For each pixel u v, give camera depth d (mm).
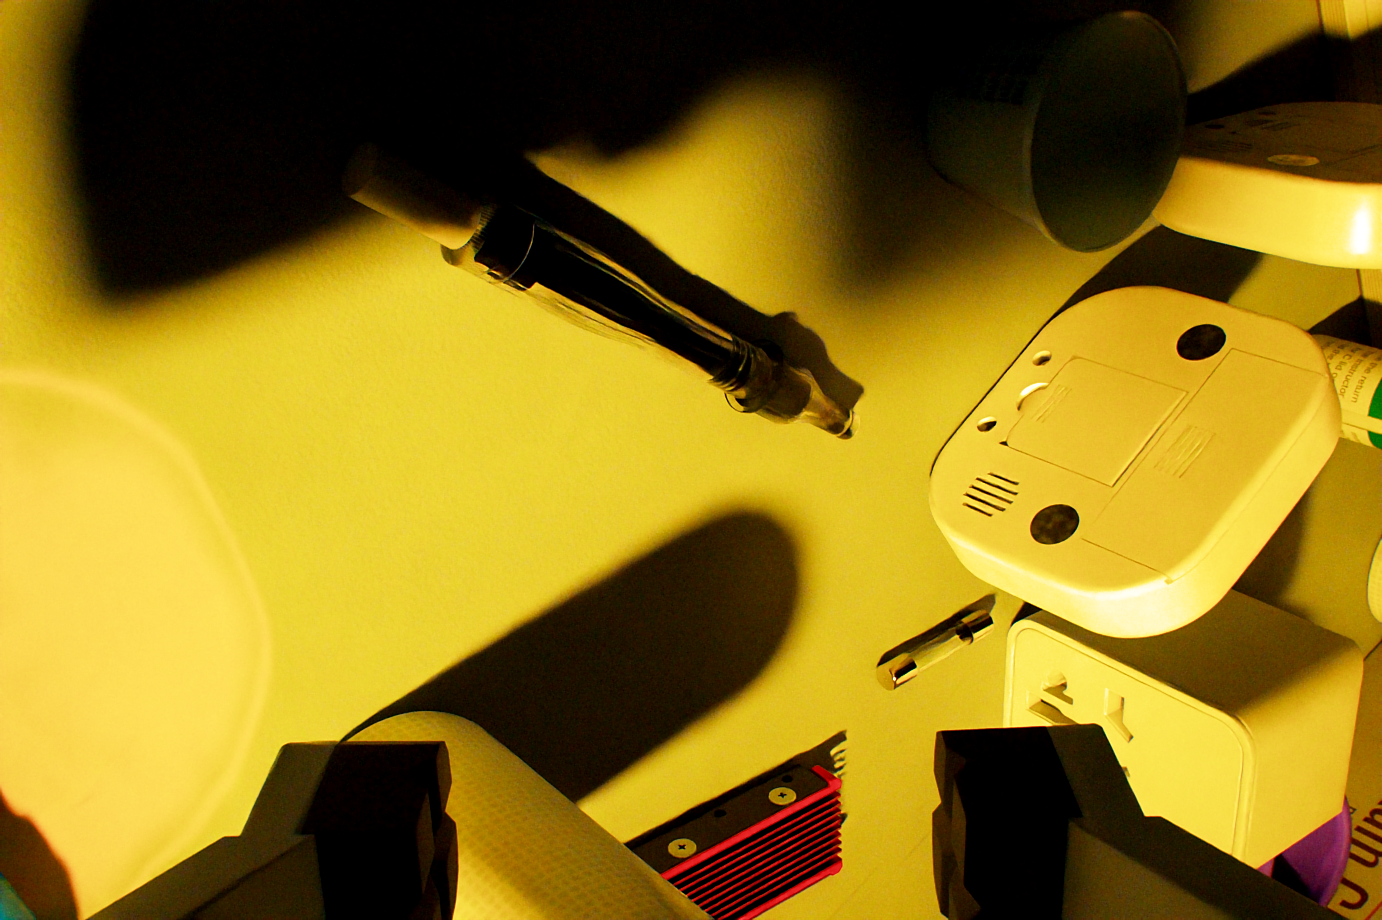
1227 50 364
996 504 327
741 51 281
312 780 137
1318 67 388
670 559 307
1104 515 311
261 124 232
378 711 276
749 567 321
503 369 271
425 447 266
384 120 244
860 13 295
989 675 381
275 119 233
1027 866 130
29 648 234
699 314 293
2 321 218
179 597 246
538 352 274
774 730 340
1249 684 343
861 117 303
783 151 294
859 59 298
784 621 332
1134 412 324
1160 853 122
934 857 148
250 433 246
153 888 122
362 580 266
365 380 255
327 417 253
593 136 268
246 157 232
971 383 345
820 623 339
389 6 239
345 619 267
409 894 132
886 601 350
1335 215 312
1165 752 350
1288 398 308
